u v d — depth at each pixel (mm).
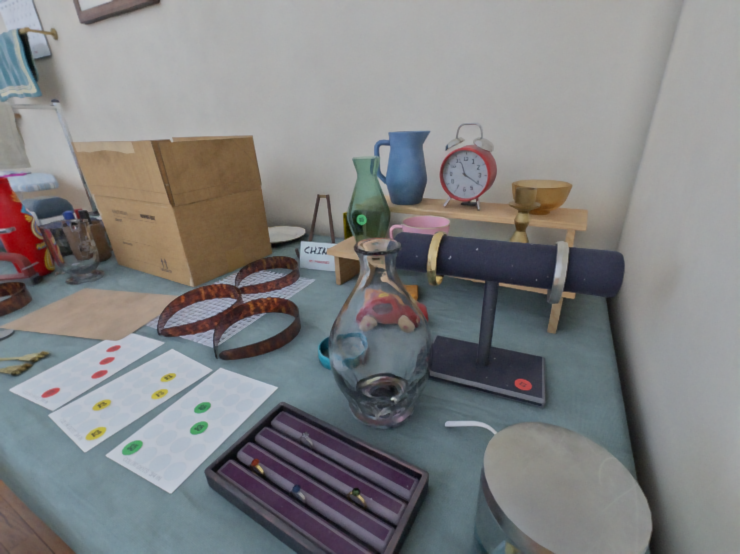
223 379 457
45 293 729
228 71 1009
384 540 260
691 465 262
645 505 179
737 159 278
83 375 474
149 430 383
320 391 431
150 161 632
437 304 626
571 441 214
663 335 367
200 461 345
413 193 702
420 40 744
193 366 484
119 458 351
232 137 821
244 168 785
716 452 233
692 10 483
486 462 205
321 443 341
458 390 424
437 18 714
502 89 707
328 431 355
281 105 968
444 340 501
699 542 234
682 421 289
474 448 348
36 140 1699
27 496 450
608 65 618
